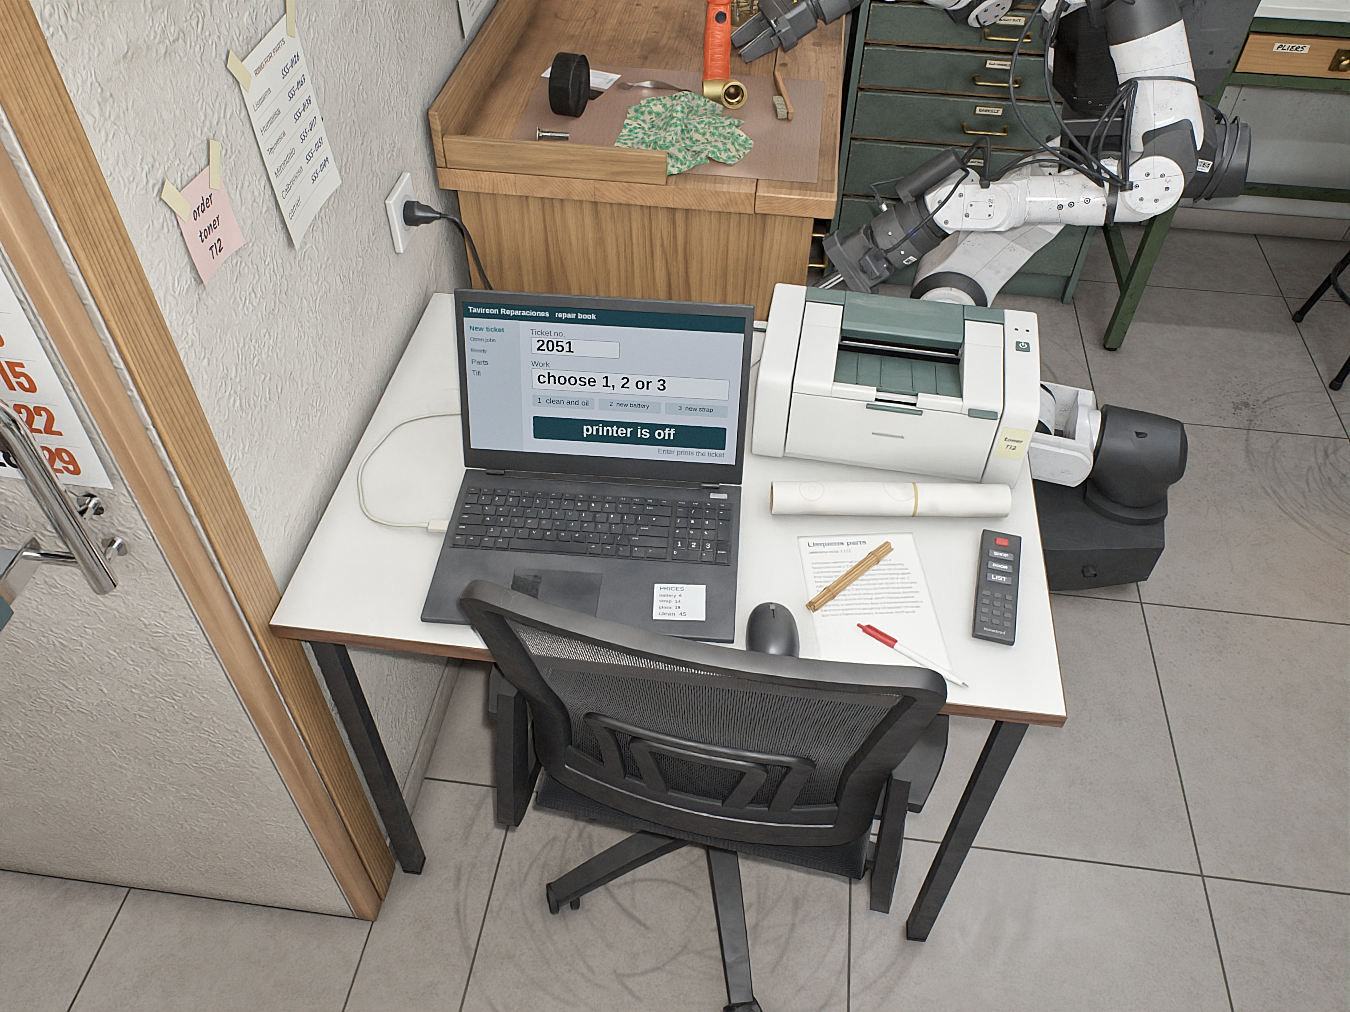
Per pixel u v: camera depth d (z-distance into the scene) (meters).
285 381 1.209
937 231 1.537
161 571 1.069
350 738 1.455
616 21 2.005
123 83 0.867
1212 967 1.678
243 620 1.170
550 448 1.330
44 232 0.804
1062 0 1.309
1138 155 1.405
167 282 0.957
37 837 1.638
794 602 1.239
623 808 1.311
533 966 1.665
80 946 1.676
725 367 1.266
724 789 1.255
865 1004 1.632
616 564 1.252
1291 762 1.936
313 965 1.661
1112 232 2.848
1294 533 2.333
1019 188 1.462
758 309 1.751
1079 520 2.119
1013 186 1.457
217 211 1.024
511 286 1.782
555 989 1.641
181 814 1.503
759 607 1.204
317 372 1.291
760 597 1.243
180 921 1.706
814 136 1.697
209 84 0.992
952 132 2.605
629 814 1.372
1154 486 2.072
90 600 1.125
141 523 1.014
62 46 0.791
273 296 1.160
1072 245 2.787
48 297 0.816
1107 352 2.775
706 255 1.688
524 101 1.770
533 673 1.113
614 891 1.750
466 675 2.043
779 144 1.677
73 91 0.808
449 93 1.593
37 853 1.688
